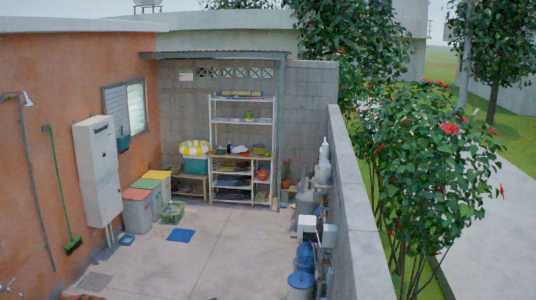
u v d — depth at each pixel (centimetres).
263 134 528.1
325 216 278.9
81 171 340.0
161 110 539.1
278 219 485.4
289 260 392.0
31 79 266.3
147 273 359.8
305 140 521.2
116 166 380.3
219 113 527.4
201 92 519.3
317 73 489.3
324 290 319.1
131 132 467.2
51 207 302.3
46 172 294.4
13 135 250.9
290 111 511.4
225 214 497.2
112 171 372.1
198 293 333.6
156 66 518.4
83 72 341.0
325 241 240.0
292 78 496.5
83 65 339.6
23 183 264.7
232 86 512.3
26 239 267.7
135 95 461.5
